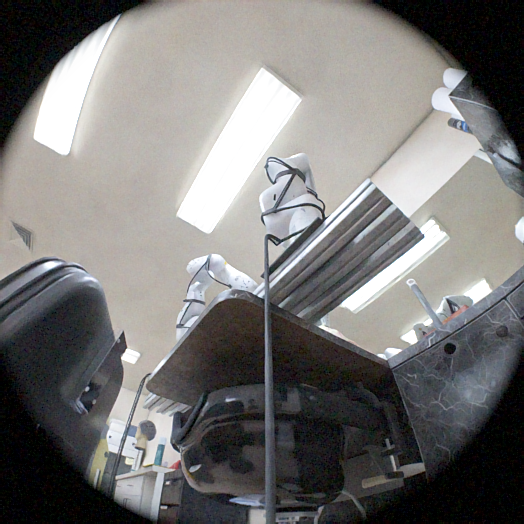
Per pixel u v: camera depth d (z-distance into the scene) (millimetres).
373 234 412
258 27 1244
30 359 221
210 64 1366
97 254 2244
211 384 690
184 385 700
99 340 364
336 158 1704
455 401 456
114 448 2887
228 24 1234
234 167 1681
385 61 1322
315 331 541
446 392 482
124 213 1983
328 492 413
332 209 1944
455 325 535
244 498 411
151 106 1505
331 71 1378
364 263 462
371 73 1371
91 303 320
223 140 1574
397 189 1462
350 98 1467
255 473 386
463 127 1049
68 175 1774
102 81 1394
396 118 1523
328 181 1807
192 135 1622
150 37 1258
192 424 467
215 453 424
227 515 1058
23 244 2155
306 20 1214
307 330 530
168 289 2506
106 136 1611
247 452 402
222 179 1733
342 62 1344
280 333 538
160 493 1246
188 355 598
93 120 1540
